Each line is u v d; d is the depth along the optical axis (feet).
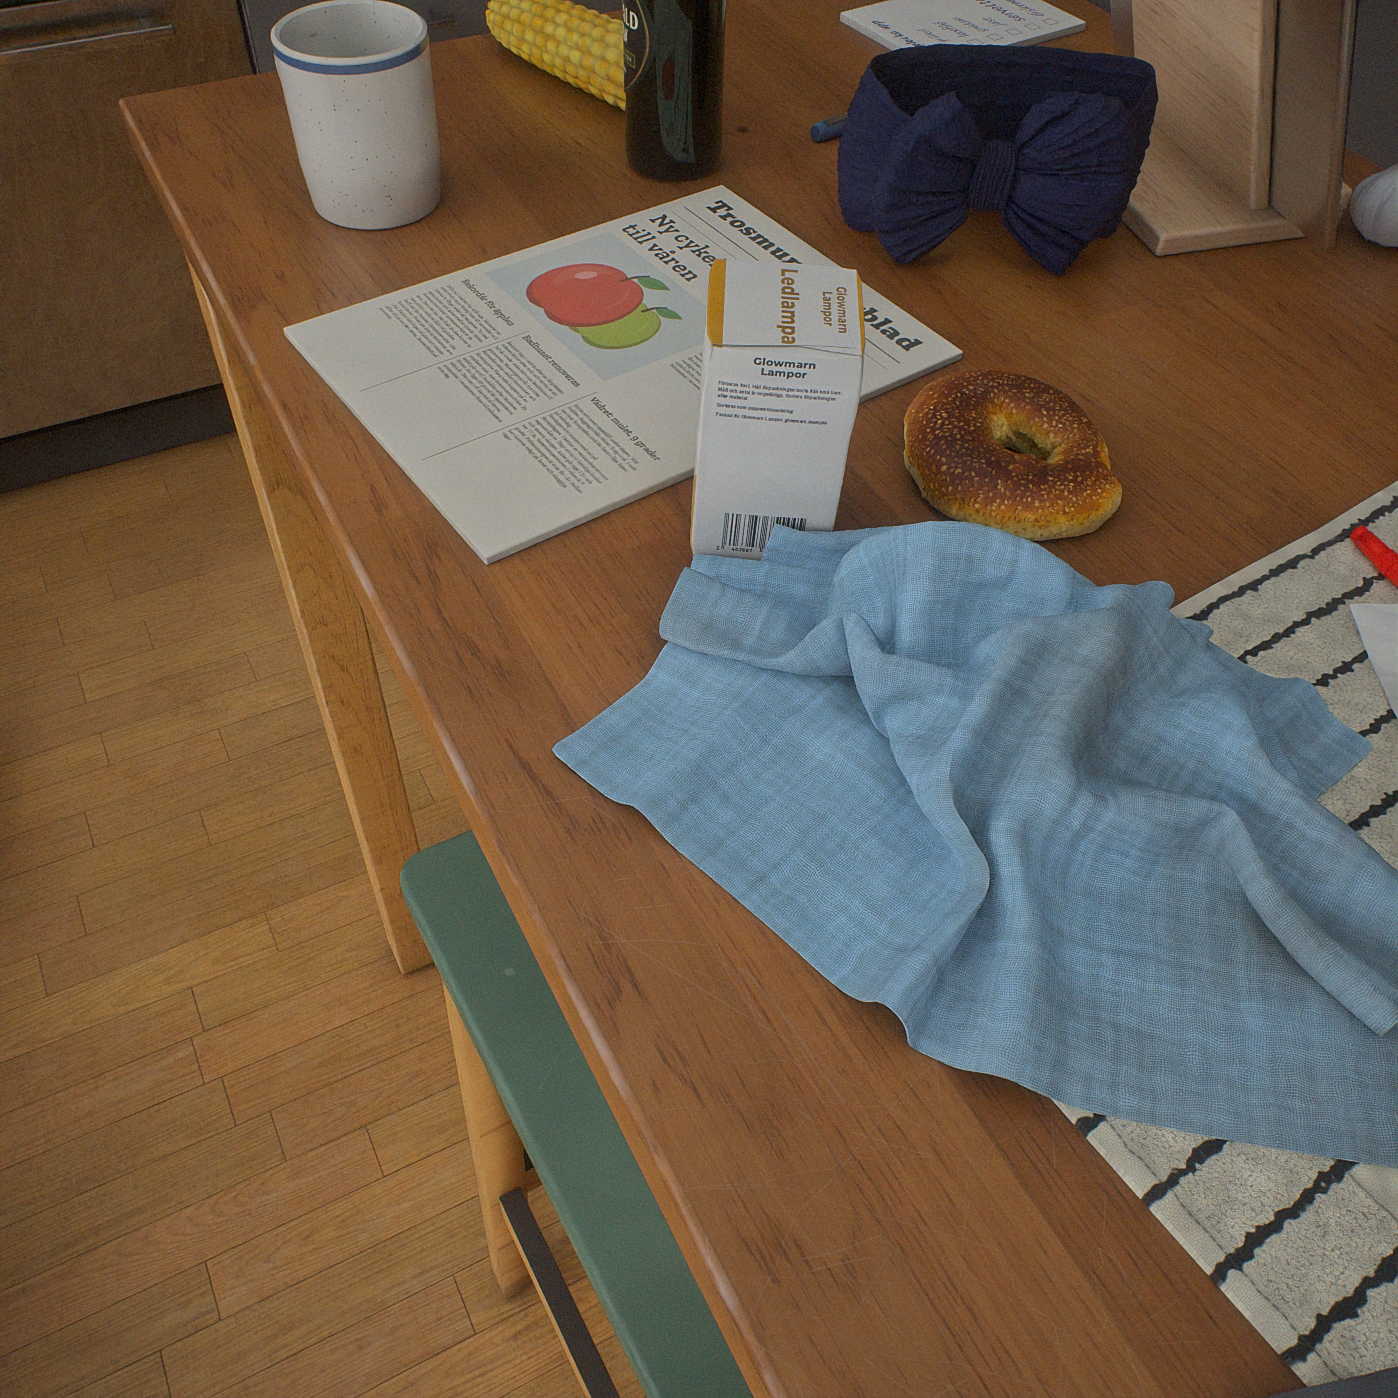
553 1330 4.359
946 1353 1.155
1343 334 2.271
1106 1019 1.346
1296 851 1.458
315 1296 4.410
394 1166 4.713
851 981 1.388
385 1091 4.901
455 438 1.982
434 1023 5.092
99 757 5.924
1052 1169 1.268
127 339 6.657
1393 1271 1.199
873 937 1.422
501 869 1.520
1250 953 1.410
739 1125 1.289
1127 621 1.536
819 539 1.748
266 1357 4.280
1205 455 2.031
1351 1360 1.147
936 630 1.584
